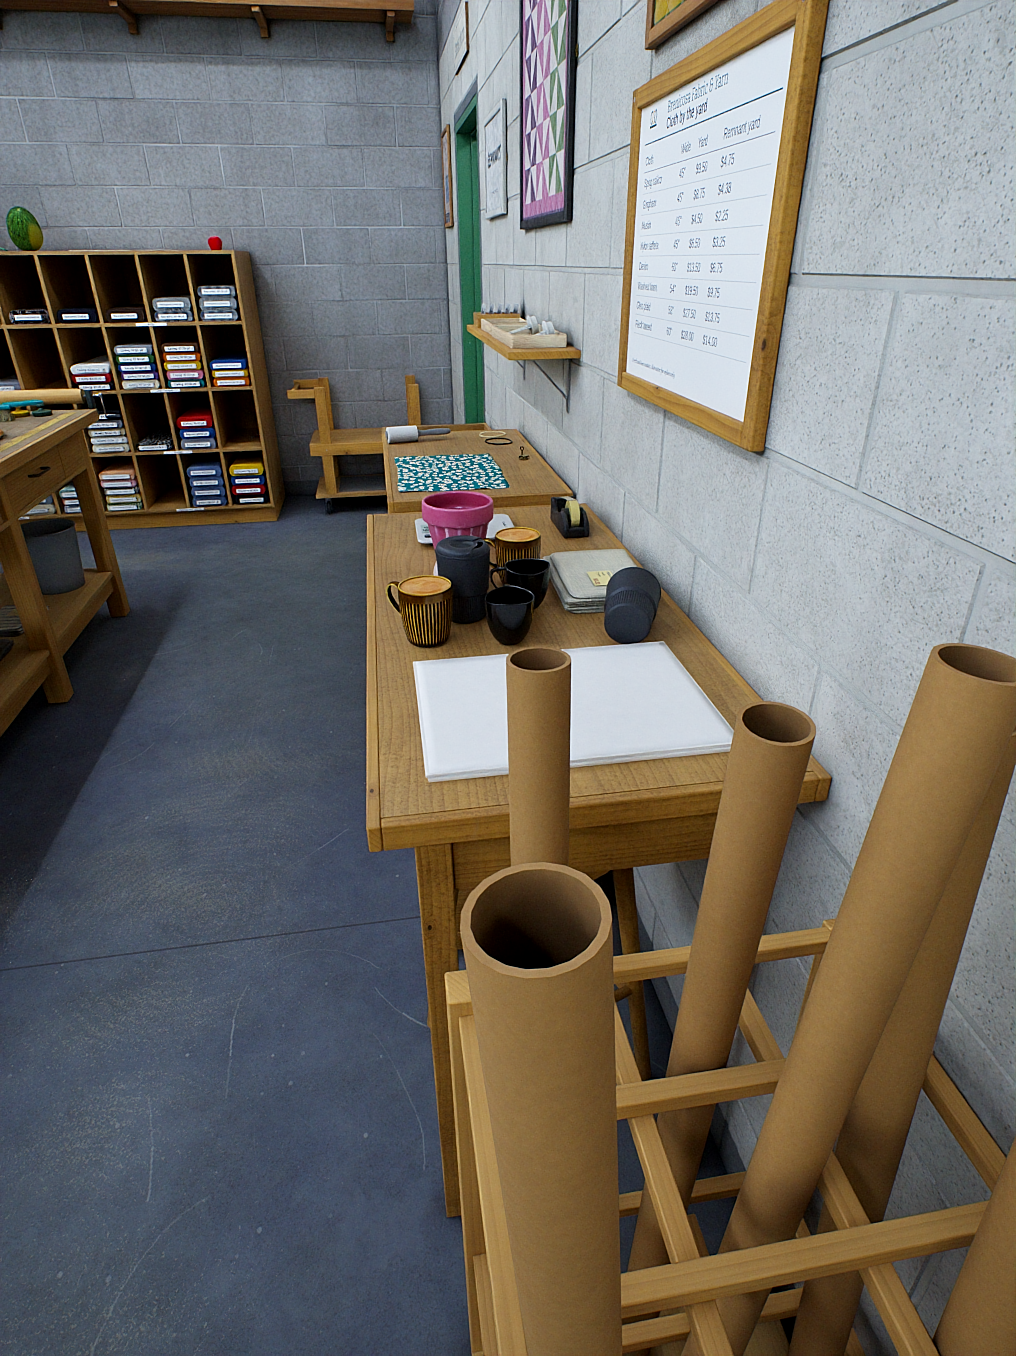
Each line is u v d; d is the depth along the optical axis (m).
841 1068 0.545
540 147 2.074
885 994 0.509
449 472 2.244
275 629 3.438
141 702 2.876
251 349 4.442
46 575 3.181
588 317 1.794
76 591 3.260
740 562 1.118
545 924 0.296
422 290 4.926
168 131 4.342
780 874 1.076
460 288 4.286
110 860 2.117
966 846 0.537
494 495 2.026
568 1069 0.265
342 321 4.934
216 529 4.729
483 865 0.970
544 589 1.336
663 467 1.394
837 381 0.844
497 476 2.201
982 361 0.639
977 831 0.531
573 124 1.768
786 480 0.969
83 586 3.310
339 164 4.543
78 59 4.137
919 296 0.706
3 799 2.361
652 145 1.281
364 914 1.936
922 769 0.438
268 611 3.616
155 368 4.356
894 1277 0.571
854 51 0.773
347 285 4.844
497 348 2.015
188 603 3.707
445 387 5.224
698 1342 0.544
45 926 1.908
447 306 4.993
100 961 1.811
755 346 0.972
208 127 4.363
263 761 2.531
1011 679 0.432
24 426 2.927
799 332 0.911
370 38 4.296
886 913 0.481
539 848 0.650
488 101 2.885
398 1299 1.218
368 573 1.527
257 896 1.993
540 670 0.586
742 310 1.019
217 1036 1.634
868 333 0.784
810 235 0.872
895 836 0.462
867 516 0.811
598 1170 0.303
